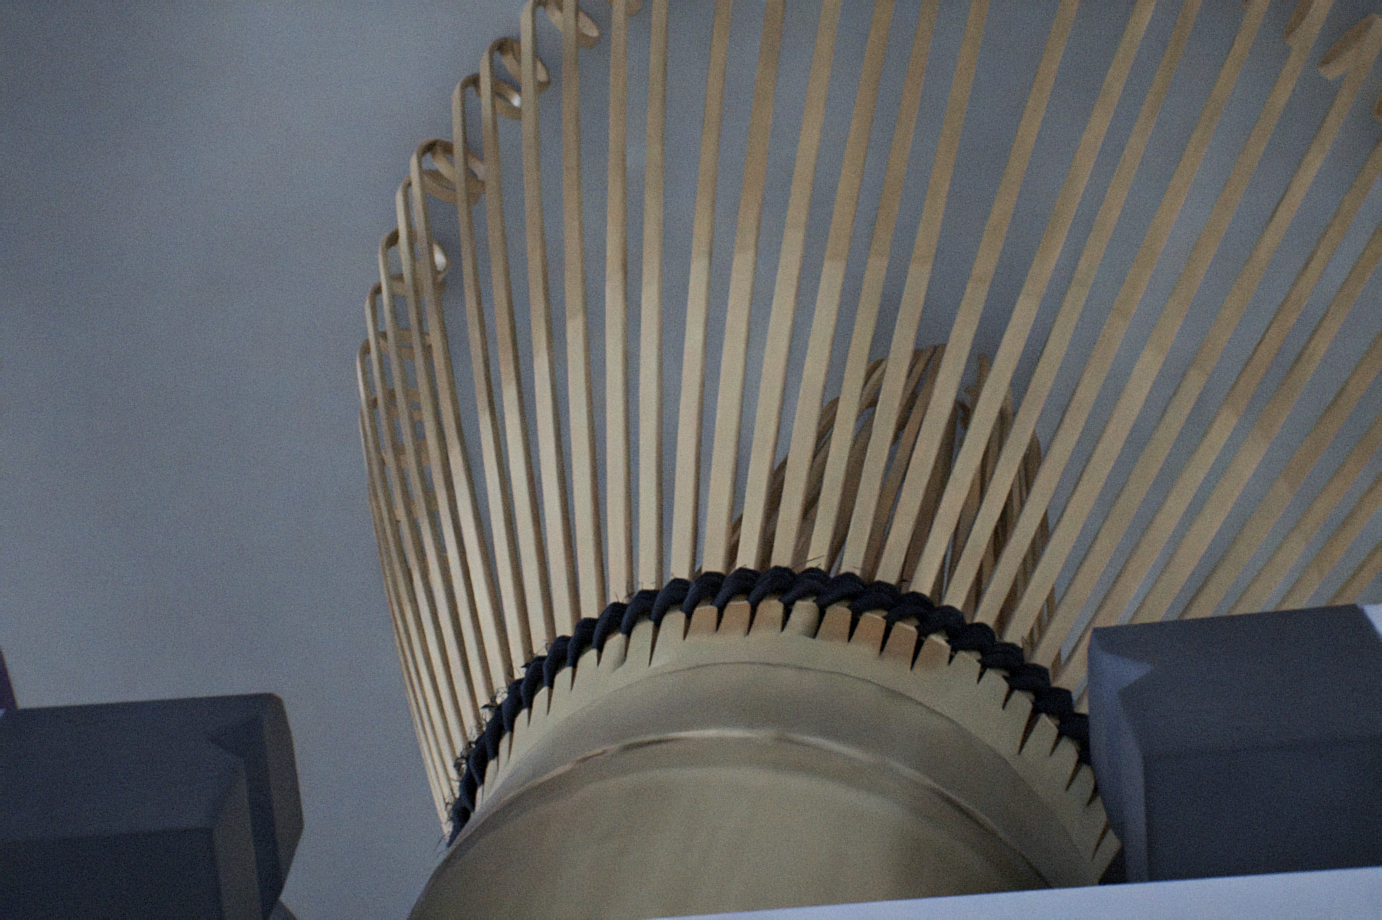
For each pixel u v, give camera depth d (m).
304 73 0.184
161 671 0.199
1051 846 0.122
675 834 0.112
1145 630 0.117
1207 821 0.105
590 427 0.143
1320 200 0.176
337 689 0.197
